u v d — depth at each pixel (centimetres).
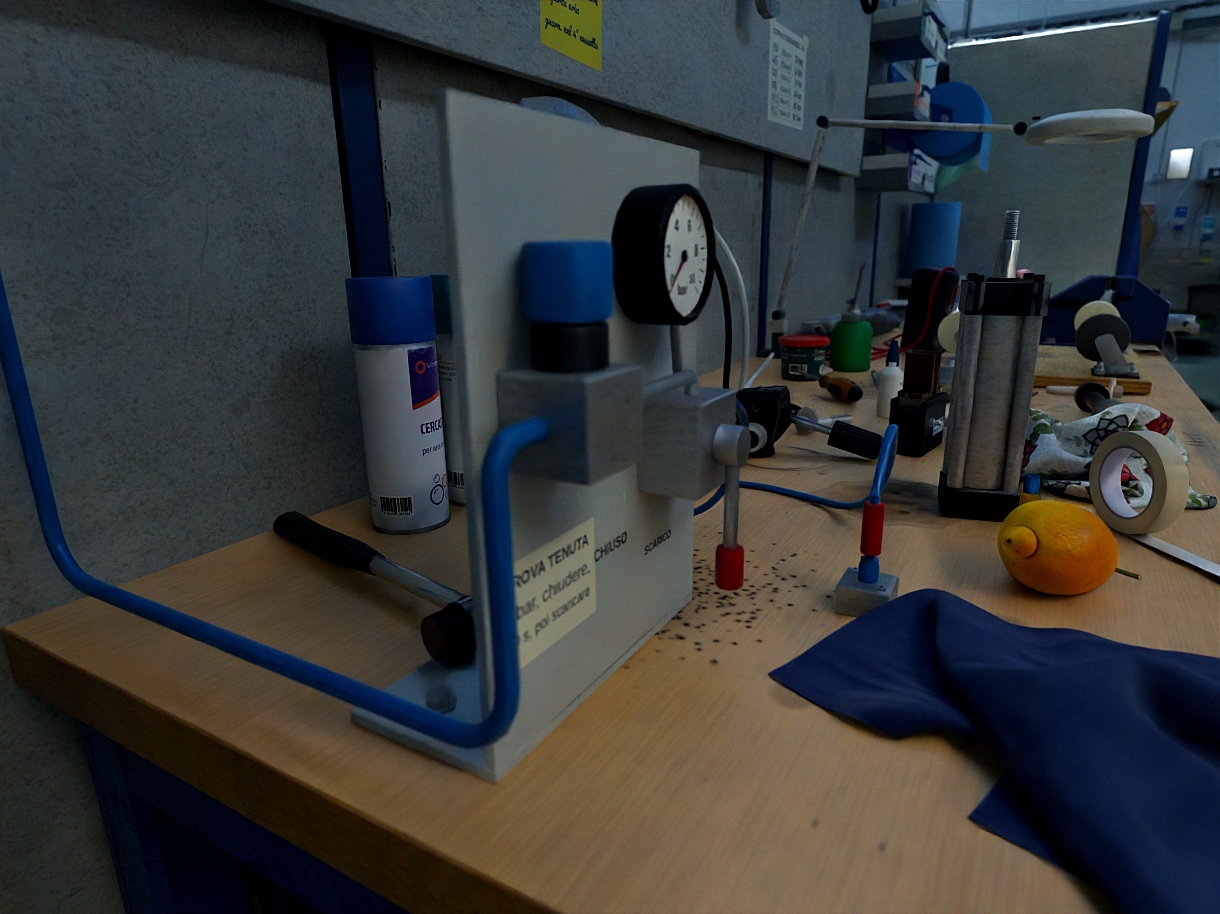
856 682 38.4
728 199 134.5
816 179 177.7
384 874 30.6
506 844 28.6
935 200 311.1
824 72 157.6
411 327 56.3
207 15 52.4
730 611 46.6
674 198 33.6
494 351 28.0
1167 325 149.7
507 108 26.9
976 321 57.5
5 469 45.6
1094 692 30.7
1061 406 103.4
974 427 60.1
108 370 49.8
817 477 73.4
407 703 31.7
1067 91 290.6
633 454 29.8
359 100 63.9
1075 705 30.2
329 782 32.1
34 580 47.7
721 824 29.4
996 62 299.8
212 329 55.6
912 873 27.0
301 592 50.2
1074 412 99.7
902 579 50.7
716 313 136.5
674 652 42.0
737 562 39.7
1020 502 61.8
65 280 47.0
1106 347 113.0
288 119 58.7
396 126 67.9
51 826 50.4
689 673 39.9
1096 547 44.9
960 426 59.9
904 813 29.9
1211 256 736.2
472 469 27.9
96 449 49.8
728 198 134.4
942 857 27.7
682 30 102.1
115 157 48.5
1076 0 741.3
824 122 137.3
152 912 50.5
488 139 26.3
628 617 40.6
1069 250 303.0
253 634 44.7
